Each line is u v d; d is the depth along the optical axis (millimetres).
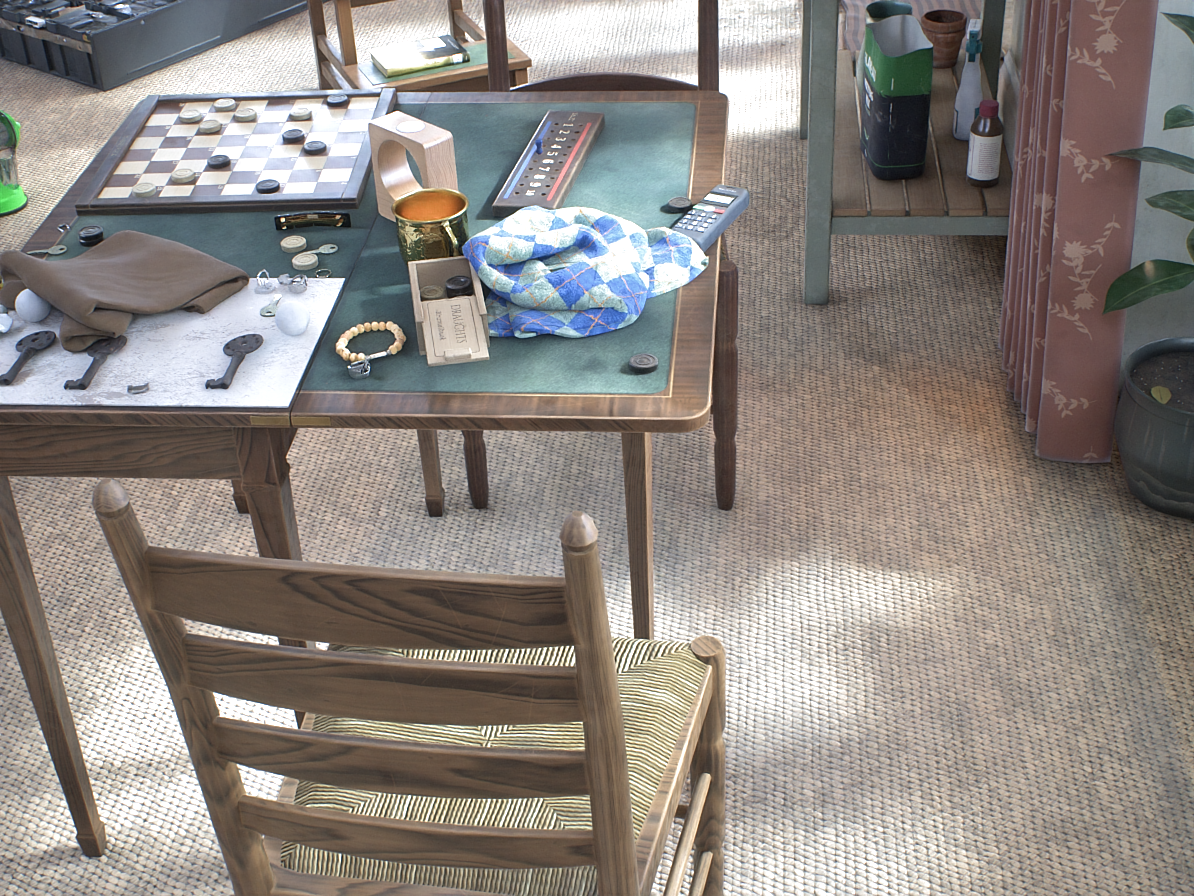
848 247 3518
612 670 1270
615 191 2123
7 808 2273
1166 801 2191
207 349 1830
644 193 2115
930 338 3195
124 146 2269
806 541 2687
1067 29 2487
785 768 2271
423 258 1930
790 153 3923
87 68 4442
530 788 1365
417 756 1350
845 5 4704
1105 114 2473
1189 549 2626
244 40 4717
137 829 2230
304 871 1580
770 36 4560
